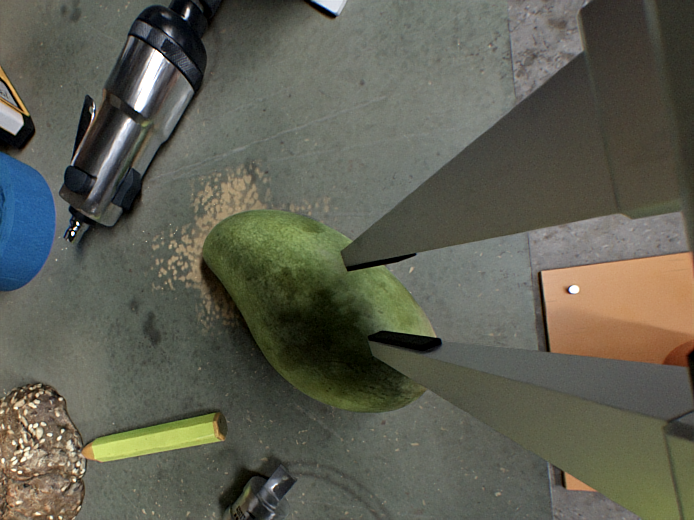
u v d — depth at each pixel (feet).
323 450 0.729
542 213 0.190
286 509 0.709
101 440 0.886
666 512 0.183
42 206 0.966
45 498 0.905
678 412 0.171
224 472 0.810
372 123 0.697
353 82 0.711
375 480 0.692
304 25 0.748
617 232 2.573
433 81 0.659
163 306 0.873
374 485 0.692
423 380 0.367
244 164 0.796
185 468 0.848
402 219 0.306
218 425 0.766
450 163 0.236
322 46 0.734
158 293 0.879
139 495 0.896
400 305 0.527
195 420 0.793
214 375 0.821
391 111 0.685
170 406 0.864
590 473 0.218
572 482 2.627
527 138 0.184
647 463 0.183
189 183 0.848
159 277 0.878
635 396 0.191
